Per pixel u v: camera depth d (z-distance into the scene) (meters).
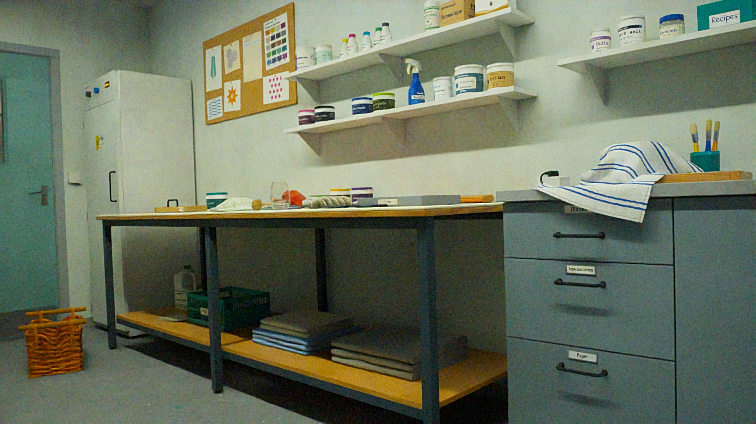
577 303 1.592
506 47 2.321
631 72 1.977
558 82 2.169
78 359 3.042
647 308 1.459
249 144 3.647
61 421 2.302
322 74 3.006
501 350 2.392
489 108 2.390
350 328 2.619
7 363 3.229
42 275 4.013
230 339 2.766
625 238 1.492
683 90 1.861
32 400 2.571
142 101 3.848
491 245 2.409
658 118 1.920
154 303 3.893
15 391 2.708
